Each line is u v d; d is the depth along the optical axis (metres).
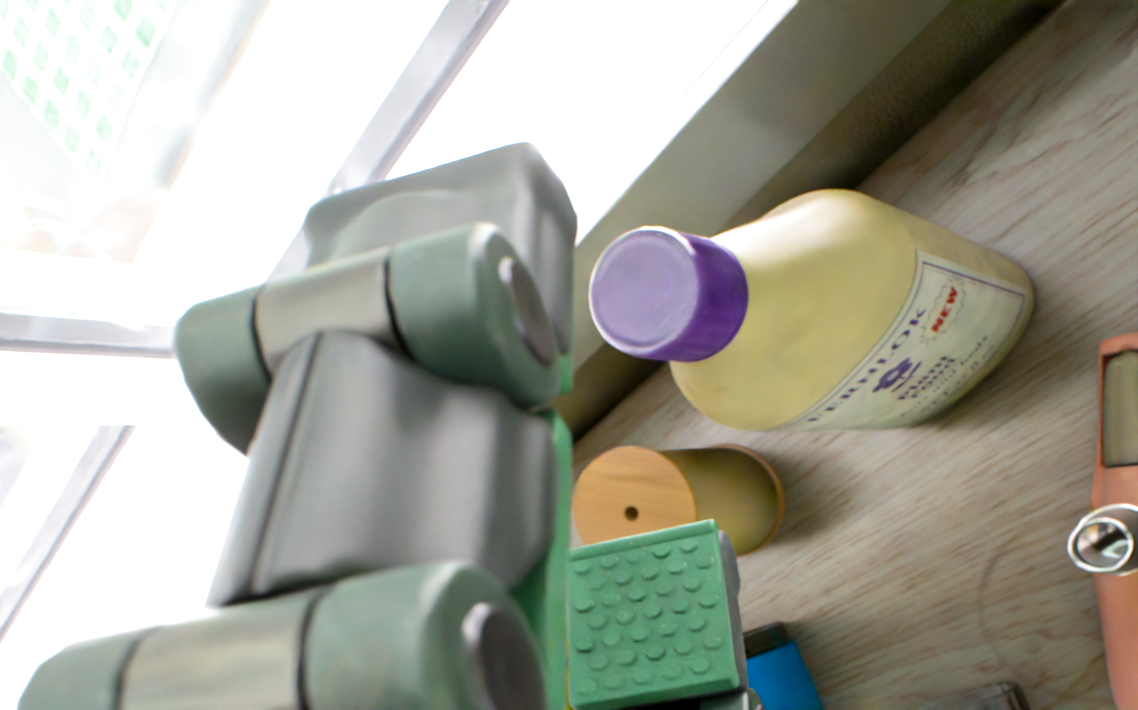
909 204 0.456
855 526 0.514
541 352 0.080
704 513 0.473
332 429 0.068
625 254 0.283
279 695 0.053
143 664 0.055
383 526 0.065
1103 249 0.421
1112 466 0.434
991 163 0.434
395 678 0.051
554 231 0.098
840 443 0.505
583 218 0.410
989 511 0.476
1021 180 0.430
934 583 0.500
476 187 0.097
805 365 0.334
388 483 0.067
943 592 0.499
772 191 0.461
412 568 0.056
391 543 0.064
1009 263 0.421
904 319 0.342
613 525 0.488
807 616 0.543
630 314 0.288
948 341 0.385
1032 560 0.472
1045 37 0.411
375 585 0.055
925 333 0.363
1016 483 0.466
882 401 0.400
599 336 0.500
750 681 0.507
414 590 0.053
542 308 0.084
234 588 0.060
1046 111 0.418
